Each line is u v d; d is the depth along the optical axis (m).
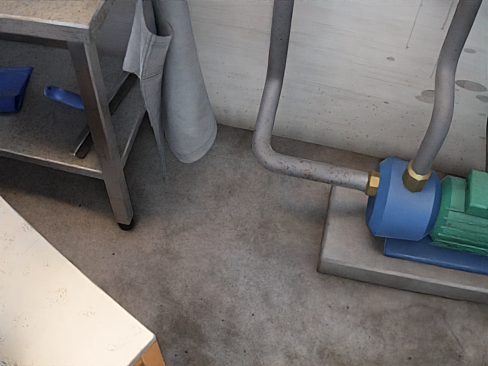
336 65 1.369
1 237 0.714
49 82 1.395
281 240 1.487
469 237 1.257
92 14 0.863
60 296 0.680
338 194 1.466
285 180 1.574
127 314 0.674
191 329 1.363
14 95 1.336
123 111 1.357
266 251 1.471
